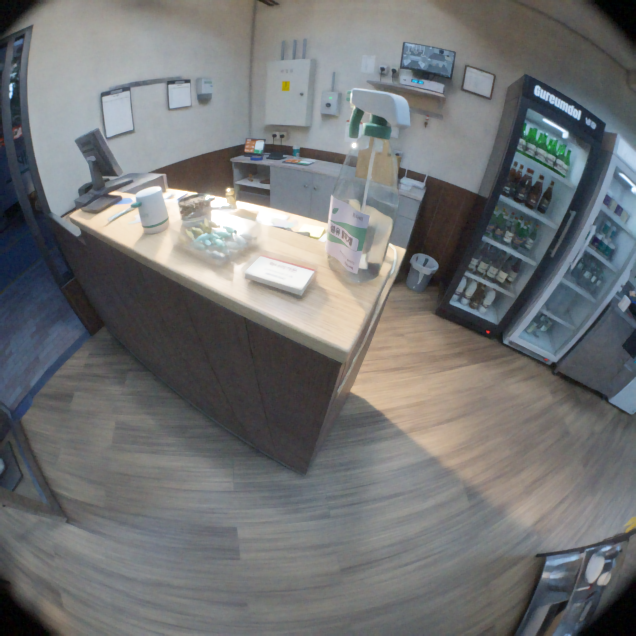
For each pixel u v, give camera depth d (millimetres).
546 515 769
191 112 1477
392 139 1689
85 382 1234
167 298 453
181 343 588
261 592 632
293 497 999
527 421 1276
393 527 896
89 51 476
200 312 410
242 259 397
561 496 827
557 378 1529
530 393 1438
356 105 240
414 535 856
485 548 734
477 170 1513
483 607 447
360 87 1490
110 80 762
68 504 662
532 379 1529
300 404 451
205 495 947
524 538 708
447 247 2057
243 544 803
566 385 1471
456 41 890
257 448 1122
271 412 572
